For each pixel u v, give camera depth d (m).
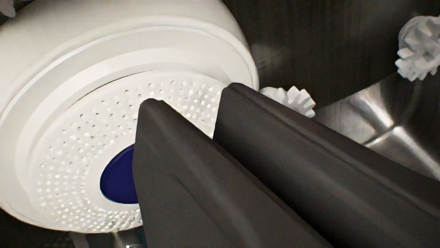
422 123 0.675
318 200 0.076
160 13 0.177
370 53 0.274
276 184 0.081
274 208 0.060
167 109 0.075
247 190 0.062
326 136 0.076
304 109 0.252
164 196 0.073
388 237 0.069
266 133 0.080
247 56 0.204
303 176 0.077
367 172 0.070
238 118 0.085
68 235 1.828
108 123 0.177
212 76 0.189
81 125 0.174
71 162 0.183
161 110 0.074
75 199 0.194
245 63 0.206
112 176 0.191
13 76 0.170
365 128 0.670
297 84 0.266
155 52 0.182
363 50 0.269
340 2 0.240
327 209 0.075
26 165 0.189
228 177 0.064
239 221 0.058
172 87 0.180
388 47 0.276
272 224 0.058
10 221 0.245
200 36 0.187
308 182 0.076
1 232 0.247
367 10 0.251
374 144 0.693
